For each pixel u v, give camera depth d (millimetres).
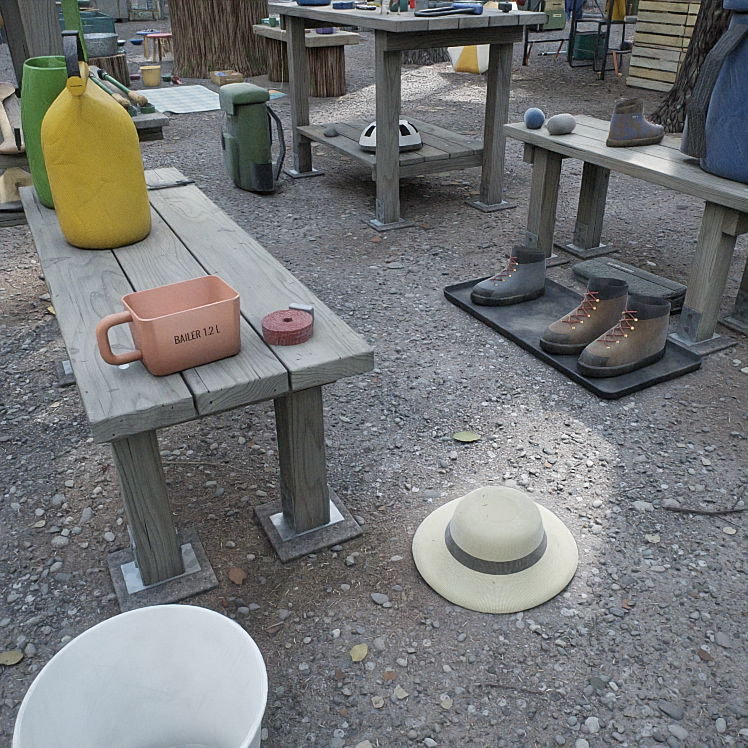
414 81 6388
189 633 951
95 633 909
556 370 1954
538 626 1217
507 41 2829
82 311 1228
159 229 1591
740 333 2131
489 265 2619
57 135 1363
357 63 7496
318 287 2461
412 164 3017
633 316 1888
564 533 1396
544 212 2541
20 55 3041
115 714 962
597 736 1045
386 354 2049
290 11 3262
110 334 1152
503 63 2915
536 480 1554
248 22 6560
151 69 6244
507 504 1335
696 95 1868
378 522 1449
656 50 5639
